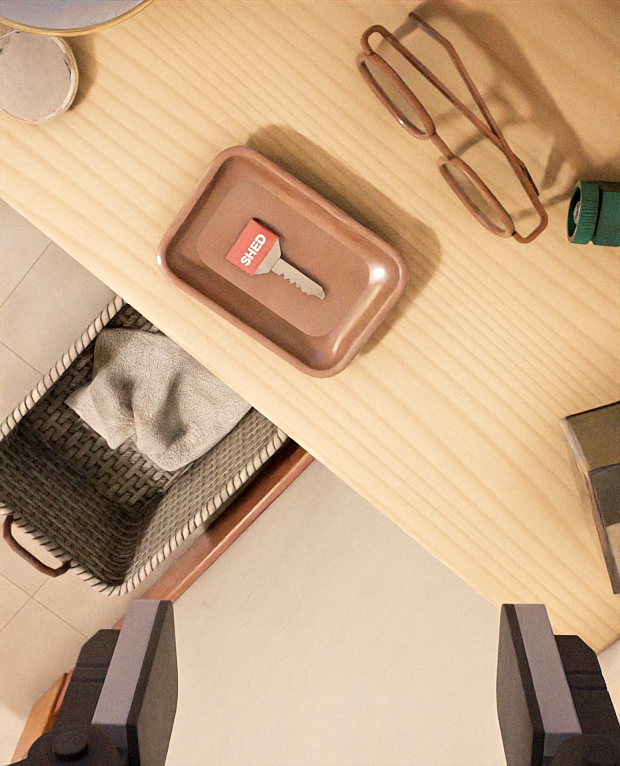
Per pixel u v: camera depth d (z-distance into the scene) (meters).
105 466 1.724
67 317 1.642
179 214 0.633
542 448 0.692
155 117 0.630
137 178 0.644
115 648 0.187
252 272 0.651
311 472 1.559
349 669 1.054
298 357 0.663
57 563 1.806
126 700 0.174
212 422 1.669
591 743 0.158
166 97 0.626
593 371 0.670
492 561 0.724
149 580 1.807
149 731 0.180
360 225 0.628
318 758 0.988
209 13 0.607
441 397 0.683
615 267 0.645
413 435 0.694
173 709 0.204
